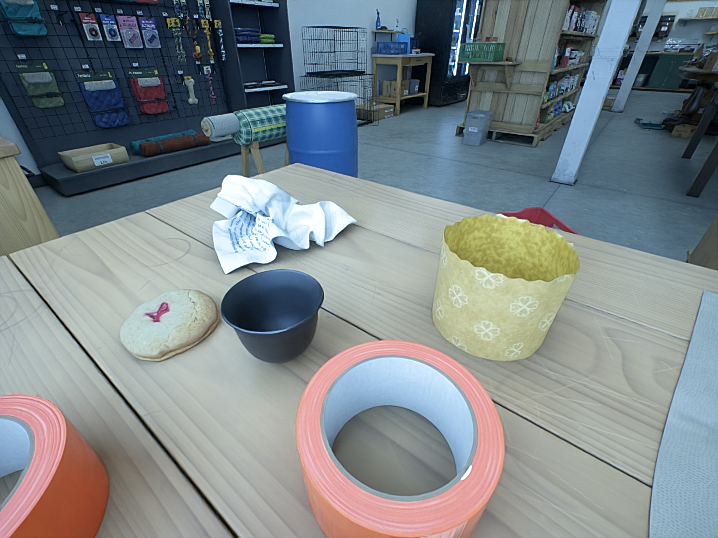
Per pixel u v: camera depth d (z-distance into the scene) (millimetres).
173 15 3155
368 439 213
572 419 225
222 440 212
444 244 262
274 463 201
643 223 2275
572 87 5090
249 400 236
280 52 3860
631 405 233
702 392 241
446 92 6554
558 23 3378
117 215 2371
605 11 9048
